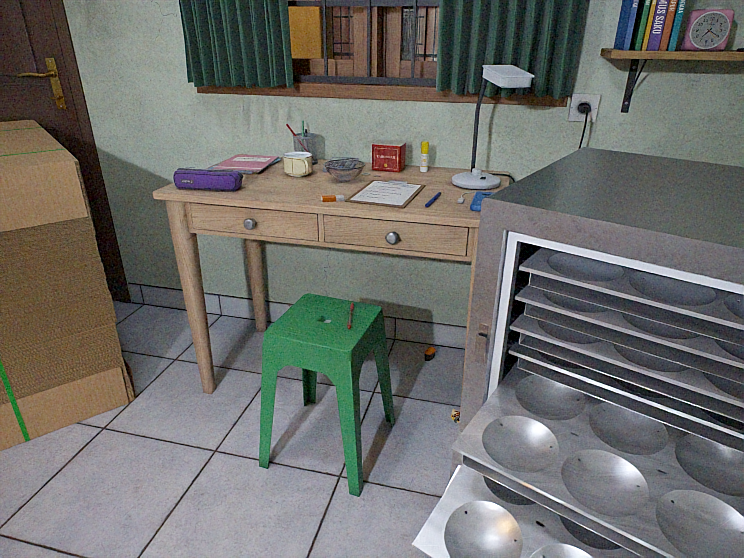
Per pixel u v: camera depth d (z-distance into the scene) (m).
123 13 1.852
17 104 2.114
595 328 0.882
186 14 1.714
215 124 1.947
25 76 1.981
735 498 0.753
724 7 1.428
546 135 1.679
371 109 1.781
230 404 1.781
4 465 1.527
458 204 1.402
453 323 2.059
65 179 1.426
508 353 1.070
